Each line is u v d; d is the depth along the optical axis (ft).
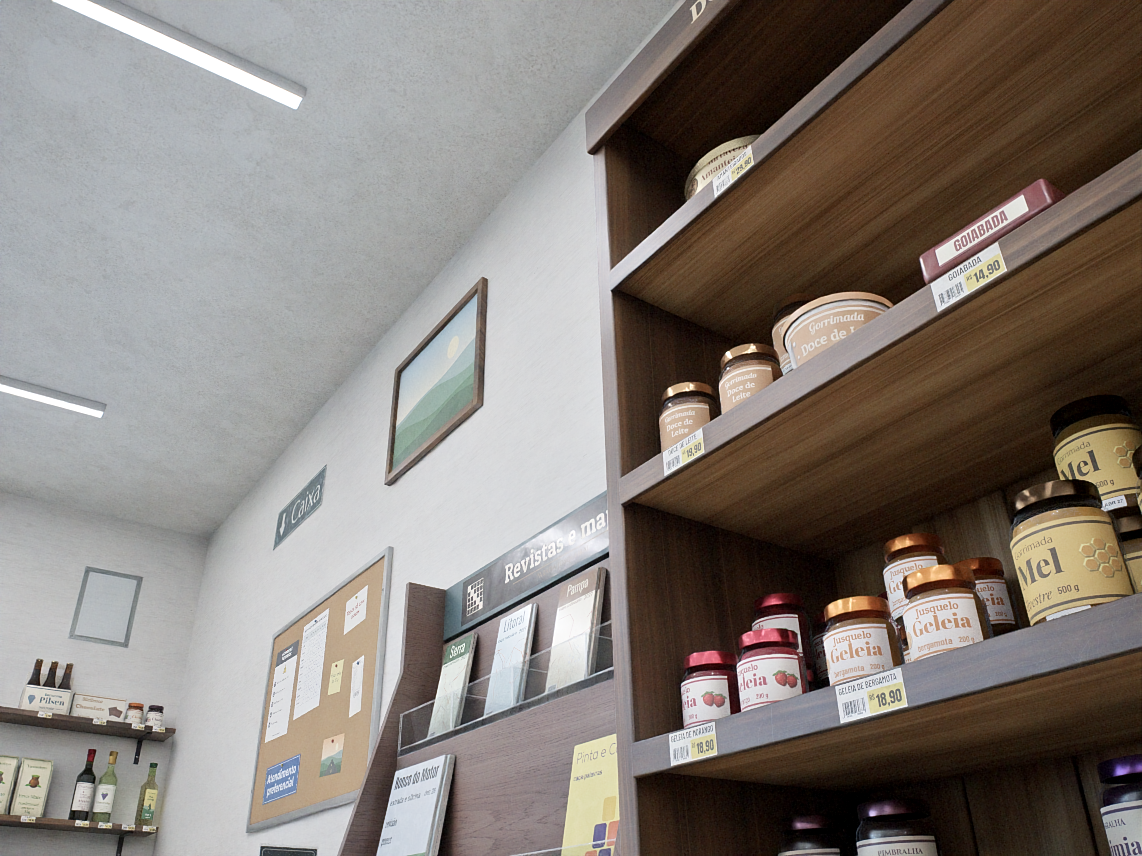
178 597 14.394
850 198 3.435
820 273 3.812
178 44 6.813
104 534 14.145
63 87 7.274
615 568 3.302
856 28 4.014
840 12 3.944
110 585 13.847
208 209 8.517
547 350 6.906
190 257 9.093
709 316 4.060
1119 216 2.111
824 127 3.137
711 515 3.519
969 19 2.767
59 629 13.213
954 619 2.304
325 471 10.680
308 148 7.900
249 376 10.955
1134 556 2.309
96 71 7.151
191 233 8.793
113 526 14.274
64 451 12.487
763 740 2.489
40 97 7.352
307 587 10.102
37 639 12.990
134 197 8.360
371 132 7.761
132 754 13.072
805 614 3.708
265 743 9.731
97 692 13.153
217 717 11.740
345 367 10.820
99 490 13.528
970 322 2.468
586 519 5.507
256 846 9.227
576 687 4.643
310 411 11.666
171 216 8.586
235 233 8.806
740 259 3.731
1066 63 2.905
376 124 7.687
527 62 7.174
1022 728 2.492
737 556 3.620
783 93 4.322
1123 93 3.008
